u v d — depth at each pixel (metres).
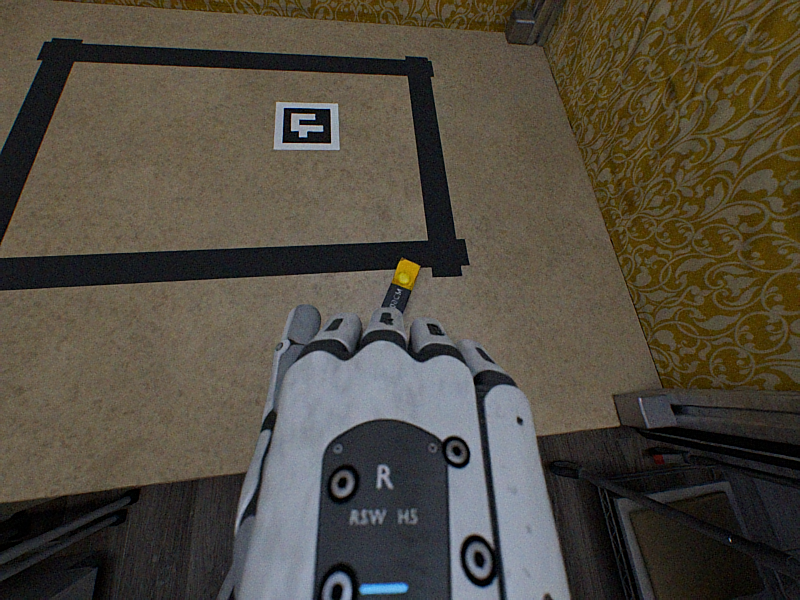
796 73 0.170
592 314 0.276
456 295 0.267
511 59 0.386
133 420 0.209
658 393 0.238
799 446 0.600
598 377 0.257
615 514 0.950
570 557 0.898
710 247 0.218
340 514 0.052
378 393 0.071
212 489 0.856
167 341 0.228
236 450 0.209
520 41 0.394
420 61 0.365
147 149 0.282
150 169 0.275
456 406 0.071
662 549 0.730
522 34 0.386
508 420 0.070
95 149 0.276
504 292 0.274
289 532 0.050
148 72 0.313
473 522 0.053
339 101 0.329
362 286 0.260
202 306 0.240
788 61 0.173
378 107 0.332
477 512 0.054
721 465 0.830
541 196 0.316
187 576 0.788
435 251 0.279
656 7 0.247
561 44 0.366
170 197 0.268
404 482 0.057
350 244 0.272
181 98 0.306
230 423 0.215
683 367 0.242
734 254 0.204
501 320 0.264
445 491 0.056
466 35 0.392
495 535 0.054
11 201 0.250
